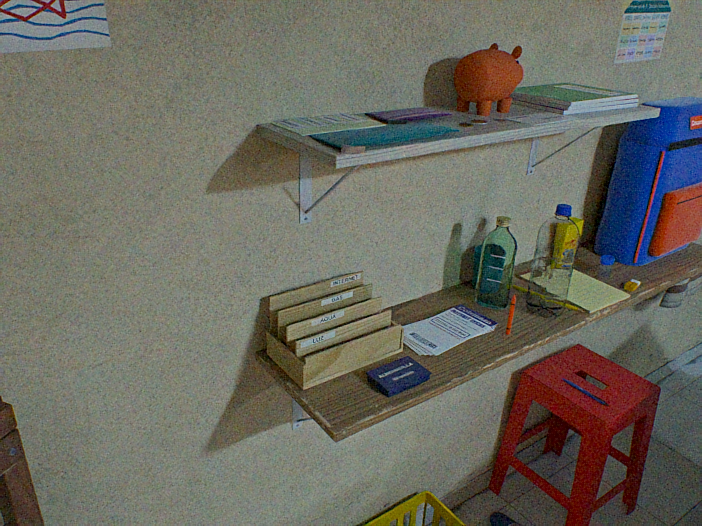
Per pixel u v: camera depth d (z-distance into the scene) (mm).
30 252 795
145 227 878
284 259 1051
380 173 1108
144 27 775
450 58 1105
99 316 887
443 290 1337
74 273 841
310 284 1108
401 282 1255
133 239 873
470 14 1094
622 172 1443
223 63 855
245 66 876
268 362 1057
